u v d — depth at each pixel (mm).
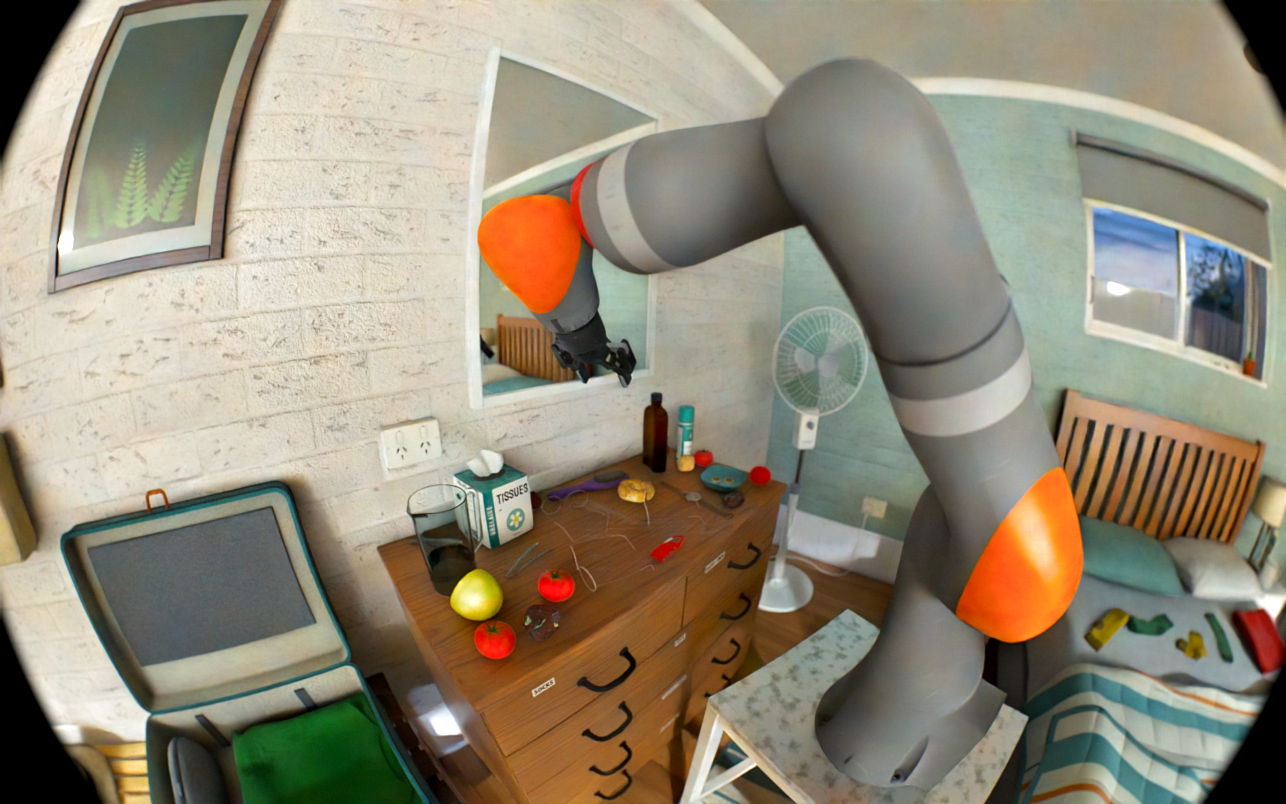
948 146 159
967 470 243
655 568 672
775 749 395
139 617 177
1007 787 337
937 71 1027
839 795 298
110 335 193
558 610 550
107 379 194
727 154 291
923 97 162
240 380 414
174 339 304
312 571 465
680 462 1072
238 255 375
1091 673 340
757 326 1704
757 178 300
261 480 454
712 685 990
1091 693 294
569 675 491
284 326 467
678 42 1014
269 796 168
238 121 290
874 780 299
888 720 321
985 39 698
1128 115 498
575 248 462
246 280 397
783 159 199
